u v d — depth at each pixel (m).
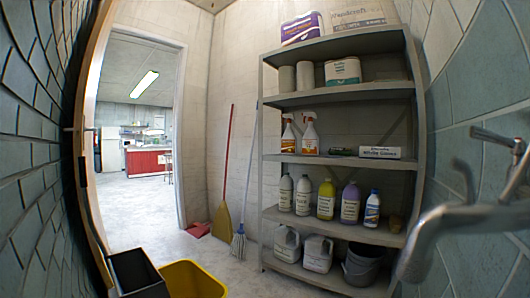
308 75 0.965
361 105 0.973
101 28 0.432
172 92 5.174
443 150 0.424
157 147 4.782
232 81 1.662
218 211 1.619
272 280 1.030
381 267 0.872
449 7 0.173
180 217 1.704
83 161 0.385
